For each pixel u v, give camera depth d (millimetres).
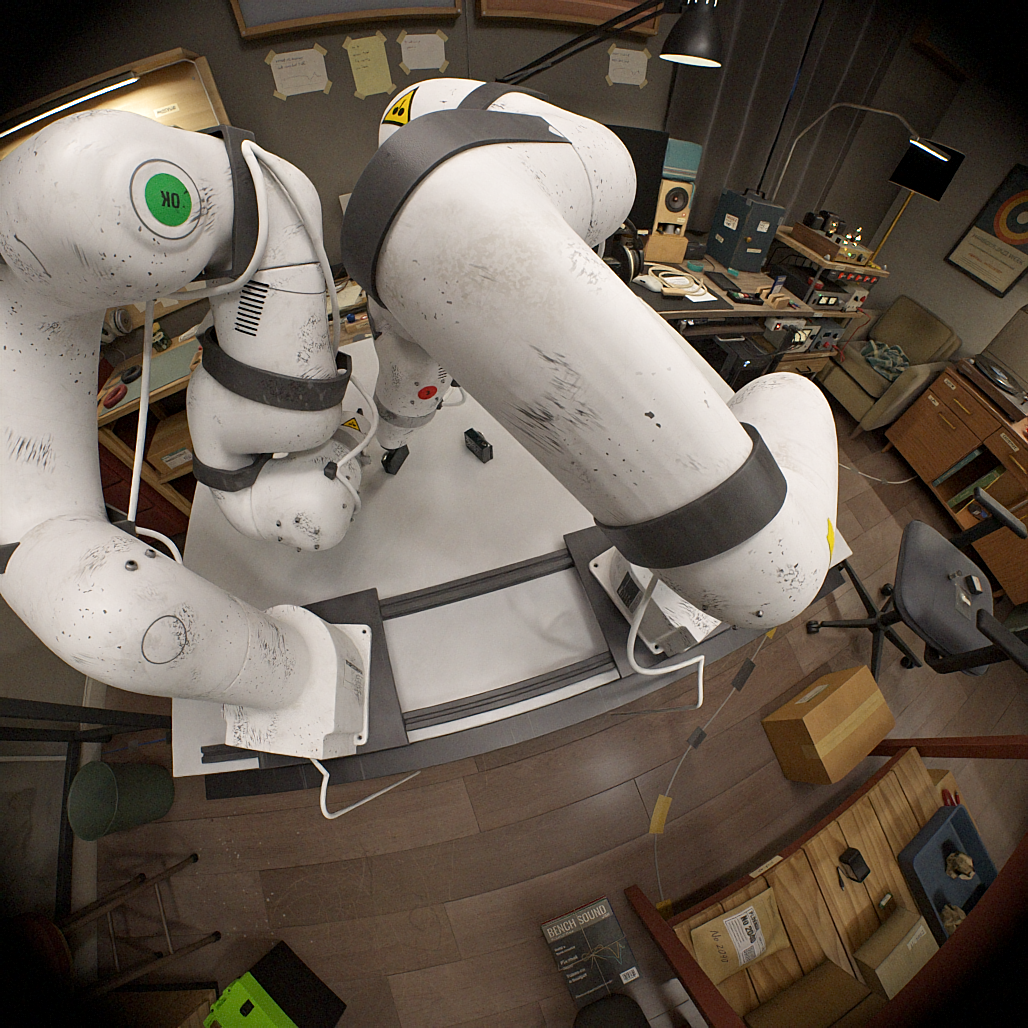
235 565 441
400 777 968
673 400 97
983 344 1153
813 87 804
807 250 1066
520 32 636
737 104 839
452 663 387
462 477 517
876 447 1727
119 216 76
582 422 110
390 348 328
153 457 1042
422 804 926
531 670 384
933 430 1322
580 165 113
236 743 243
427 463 530
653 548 130
